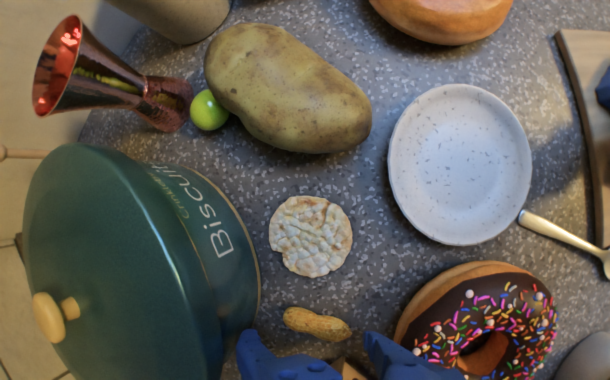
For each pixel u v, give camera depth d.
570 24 0.124
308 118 0.123
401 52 0.154
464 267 0.134
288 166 0.170
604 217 0.117
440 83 0.150
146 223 0.089
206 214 0.138
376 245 0.161
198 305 0.092
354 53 0.160
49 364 0.131
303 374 0.069
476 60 0.145
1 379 0.081
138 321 0.090
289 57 0.125
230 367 0.184
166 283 0.088
